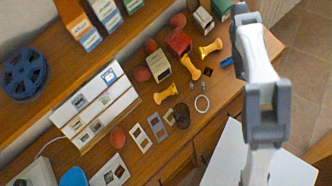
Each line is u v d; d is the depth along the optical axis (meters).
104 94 0.973
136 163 0.981
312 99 1.742
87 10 0.774
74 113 0.950
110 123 1.031
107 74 0.946
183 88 1.049
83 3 0.787
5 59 0.782
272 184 0.849
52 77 0.716
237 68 0.852
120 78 0.970
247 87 0.514
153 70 1.030
